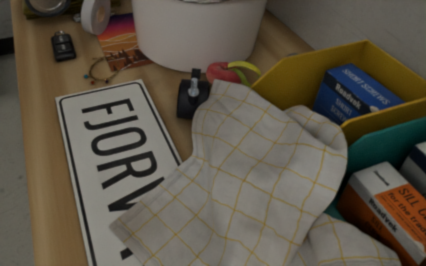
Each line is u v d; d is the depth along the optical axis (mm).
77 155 479
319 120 436
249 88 479
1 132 1730
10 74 2065
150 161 473
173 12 549
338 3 605
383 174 385
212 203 395
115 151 485
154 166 467
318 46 670
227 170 399
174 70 626
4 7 2059
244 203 380
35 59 645
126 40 692
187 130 520
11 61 2159
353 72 498
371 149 398
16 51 663
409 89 471
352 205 396
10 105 1872
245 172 390
